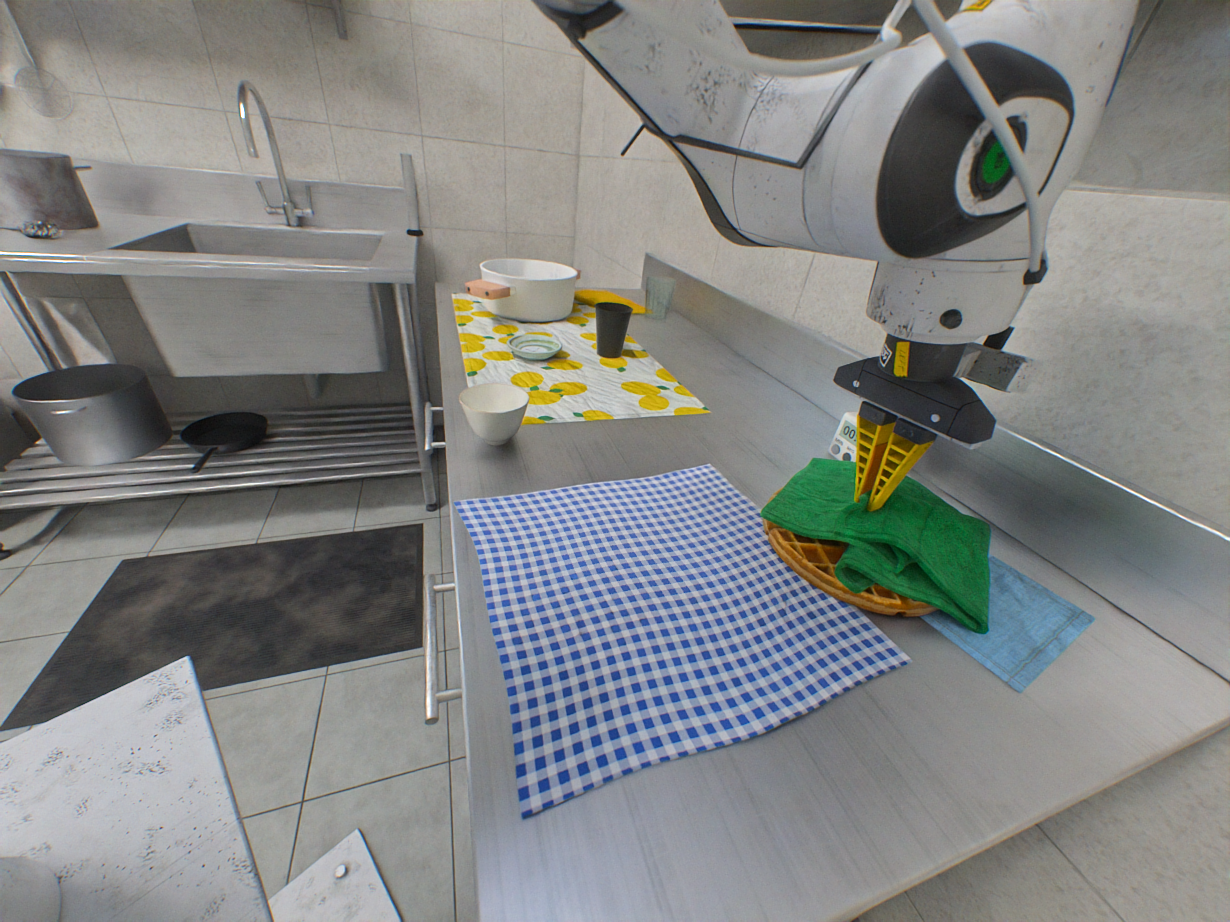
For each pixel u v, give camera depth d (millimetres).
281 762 1028
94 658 1174
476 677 305
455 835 950
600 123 1588
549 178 1856
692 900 221
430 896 869
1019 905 540
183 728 419
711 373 825
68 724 412
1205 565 368
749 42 781
